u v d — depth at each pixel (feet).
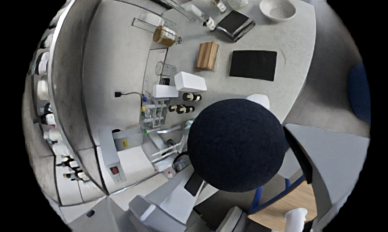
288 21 0.356
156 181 4.245
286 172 1.936
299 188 0.654
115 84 1.571
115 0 0.567
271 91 0.580
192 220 5.280
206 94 0.936
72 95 0.633
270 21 0.447
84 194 1.527
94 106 1.411
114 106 1.763
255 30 0.546
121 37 1.172
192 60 0.988
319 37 1.107
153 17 0.988
